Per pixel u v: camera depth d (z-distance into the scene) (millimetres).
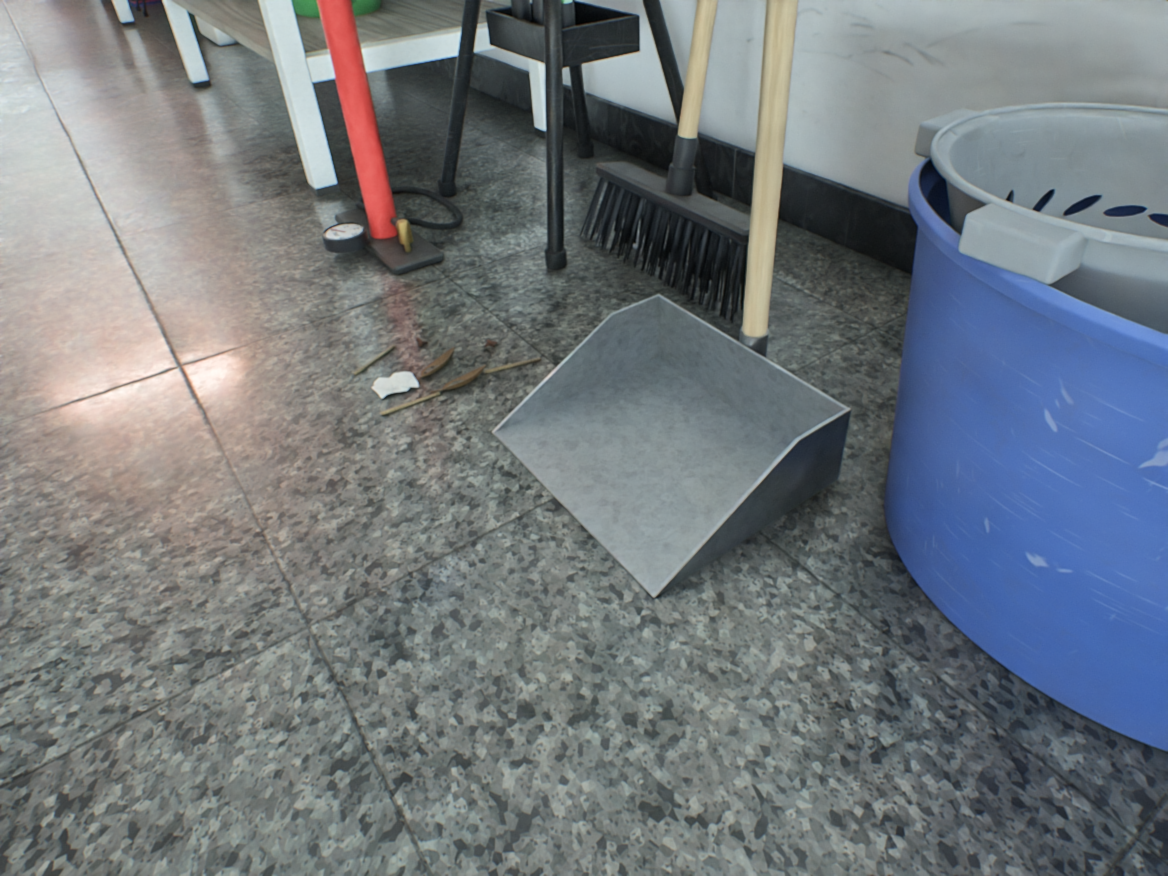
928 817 424
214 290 955
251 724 481
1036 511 424
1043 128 517
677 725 472
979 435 442
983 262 392
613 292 920
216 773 457
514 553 590
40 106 1669
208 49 2087
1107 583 408
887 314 860
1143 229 514
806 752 456
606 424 713
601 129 1347
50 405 766
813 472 612
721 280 869
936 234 426
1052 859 405
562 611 545
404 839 423
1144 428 355
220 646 529
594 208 997
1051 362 380
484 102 1594
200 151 1392
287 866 414
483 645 524
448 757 460
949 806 428
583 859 412
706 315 870
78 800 446
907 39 837
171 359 829
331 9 875
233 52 2048
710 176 1160
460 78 1073
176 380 796
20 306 936
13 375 812
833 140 966
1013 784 437
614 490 641
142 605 560
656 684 496
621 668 506
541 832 424
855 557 576
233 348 844
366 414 739
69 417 749
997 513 449
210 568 587
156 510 640
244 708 491
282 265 1006
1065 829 416
